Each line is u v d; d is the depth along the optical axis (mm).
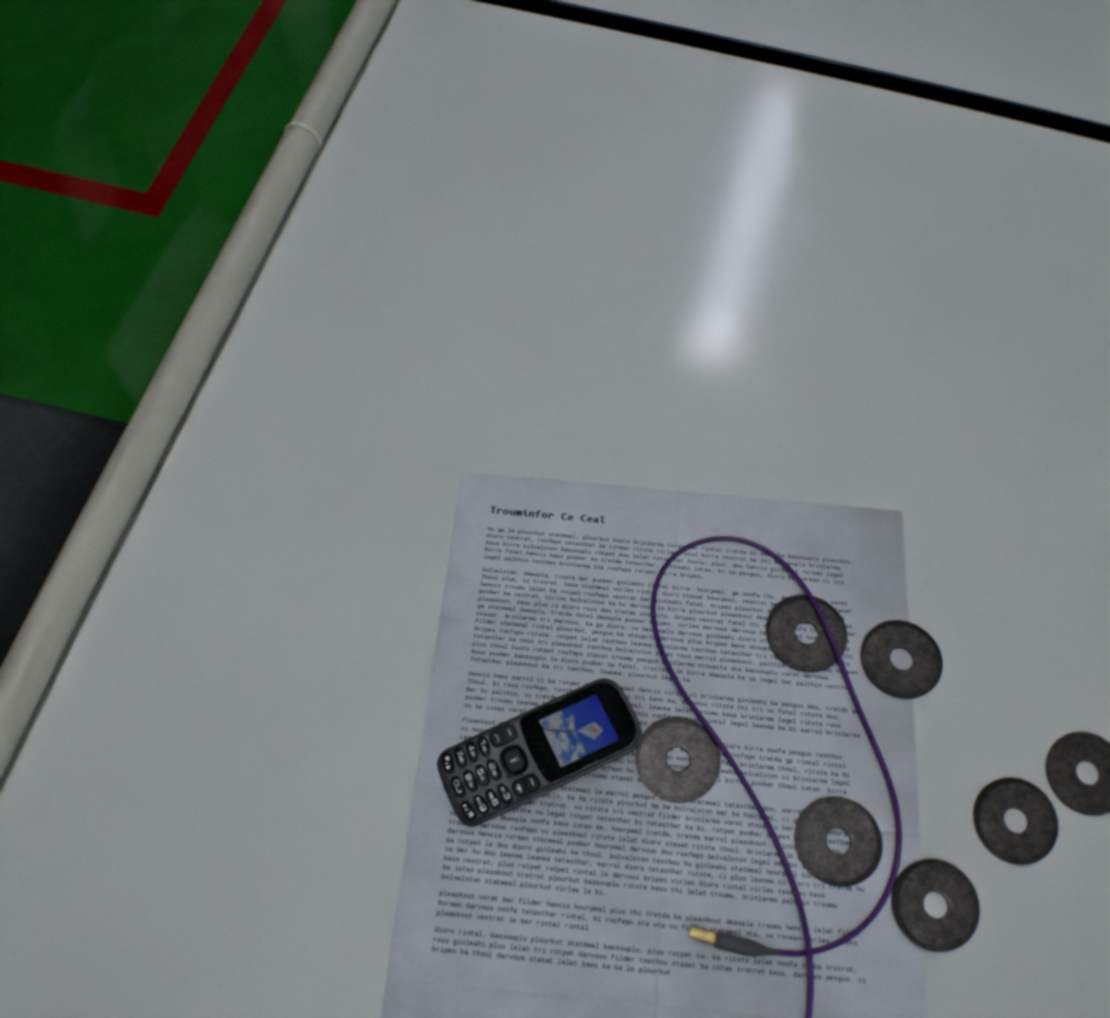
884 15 917
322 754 632
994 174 838
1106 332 773
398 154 838
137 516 698
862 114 864
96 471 1142
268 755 631
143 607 670
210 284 746
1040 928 594
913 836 615
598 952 586
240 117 2140
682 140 848
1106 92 882
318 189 821
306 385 744
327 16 2272
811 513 705
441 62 882
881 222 815
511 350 759
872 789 627
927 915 594
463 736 637
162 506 701
